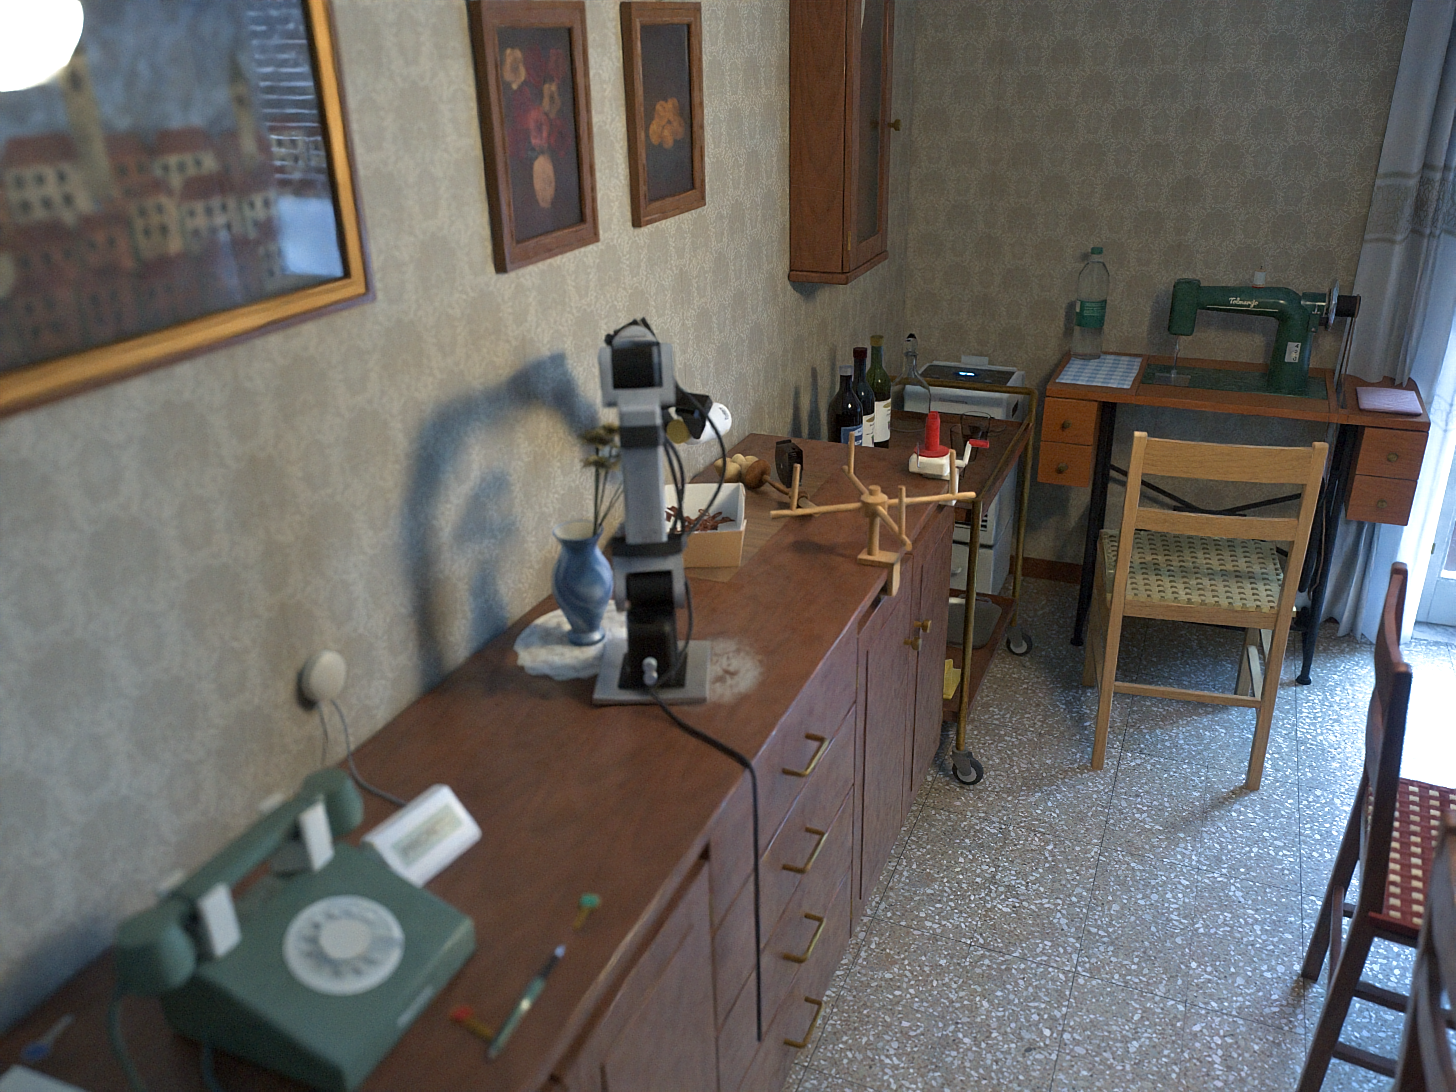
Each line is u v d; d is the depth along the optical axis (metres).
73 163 0.984
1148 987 2.170
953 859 2.514
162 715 1.166
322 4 1.204
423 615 1.542
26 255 0.957
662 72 1.918
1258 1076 1.983
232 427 1.196
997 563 3.458
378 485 1.420
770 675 1.573
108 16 0.993
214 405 1.170
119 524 1.087
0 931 1.033
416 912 1.083
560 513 1.835
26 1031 1.038
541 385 1.730
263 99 1.161
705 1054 1.420
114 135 1.015
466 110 1.474
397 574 1.479
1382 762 1.605
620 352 1.435
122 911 1.155
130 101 1.024
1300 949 2.248
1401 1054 1.399
